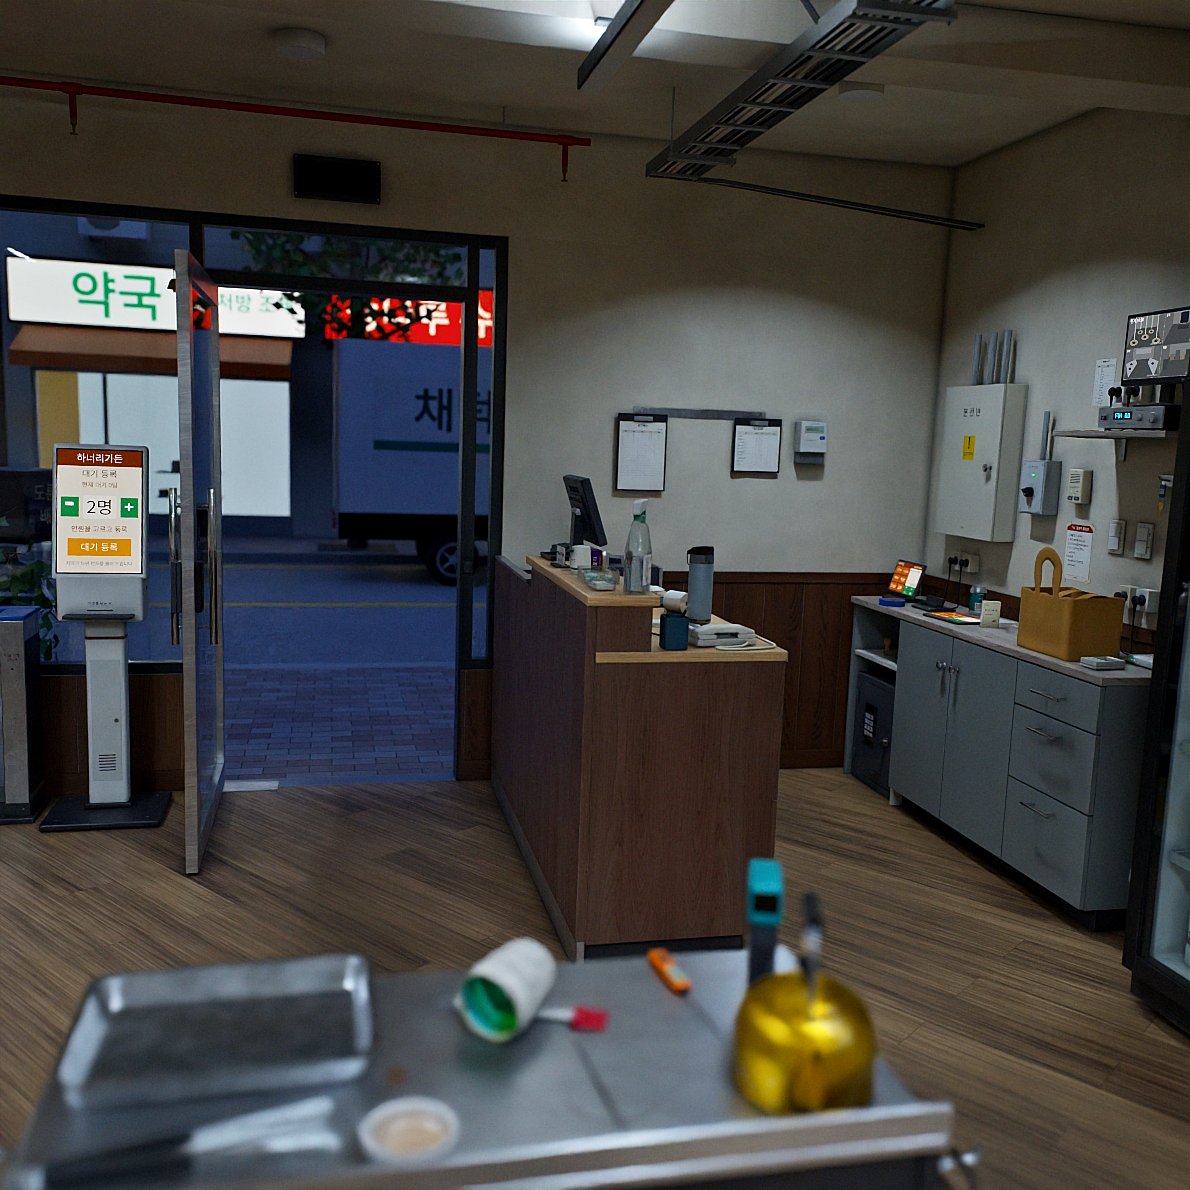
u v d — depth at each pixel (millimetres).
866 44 3107
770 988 1245
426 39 3713
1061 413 4397
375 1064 1275
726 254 4974
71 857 4029
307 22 3607
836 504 5266
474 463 4880
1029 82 3443
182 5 3513
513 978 1315
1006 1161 2509
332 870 3981
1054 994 3279
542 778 3767
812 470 5214
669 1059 1305
